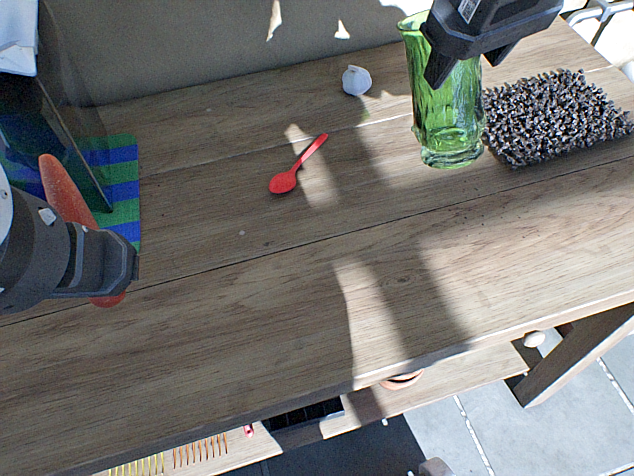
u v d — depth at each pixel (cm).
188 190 71.1
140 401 53.4
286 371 54.9
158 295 61.1
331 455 128.2
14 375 55.6
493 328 57.1
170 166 74.0
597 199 67.7
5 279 28.3
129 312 59.8
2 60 46.5
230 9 77.5
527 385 127.2
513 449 127.6
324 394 55.3
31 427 52.2
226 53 83.4
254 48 84.3
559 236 64.3
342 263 62.9
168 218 68.2
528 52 87.7
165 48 79.4
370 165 72.8
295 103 81.6
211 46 81.6
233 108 81.4
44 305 60.8
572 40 89.4
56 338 58.1
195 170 73.4
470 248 63.6
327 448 129.2
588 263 61.8
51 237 31.8
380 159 73.5
